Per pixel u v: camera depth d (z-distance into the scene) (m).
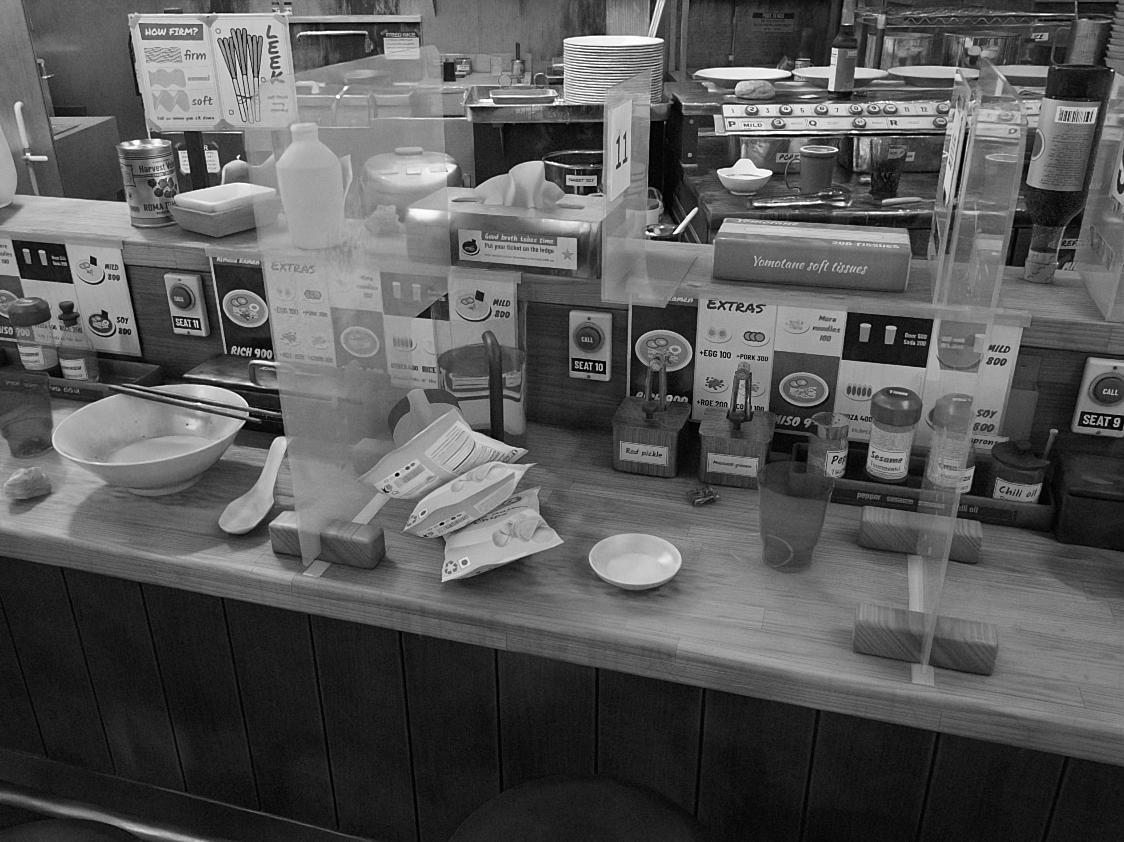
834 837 1.353
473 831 1.050
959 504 1.054
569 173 2.509
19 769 1.840
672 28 5.664
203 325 1.358
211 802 1.715
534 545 0.941
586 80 2.740
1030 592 0.943
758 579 0.965
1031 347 1.071
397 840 1.618
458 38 5.717
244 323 1.345
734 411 1.122
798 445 1.161
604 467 1.174
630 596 0.941
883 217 2.303
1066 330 1.049
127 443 1.179
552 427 1.273
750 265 1.153
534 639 0.911
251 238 1.352
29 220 1.449
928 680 0.831
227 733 1.629
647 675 0.892
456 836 1.057
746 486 1.123
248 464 1.186
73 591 1.592
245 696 1.578
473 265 1.220
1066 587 0.950
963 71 3.037
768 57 5.778
